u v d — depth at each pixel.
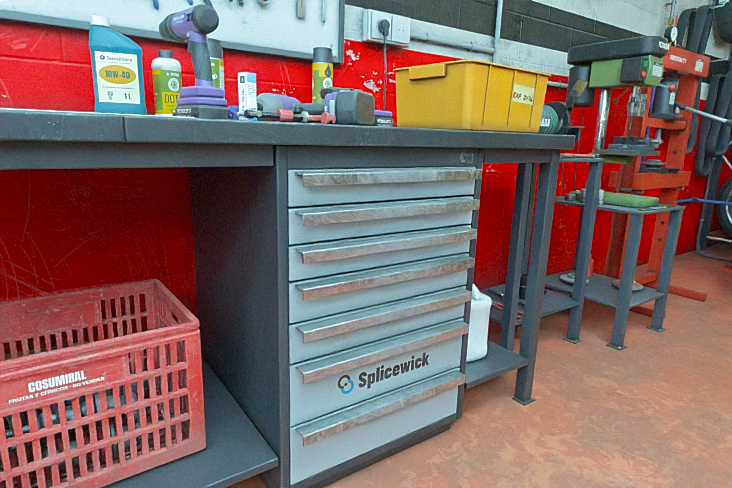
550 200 1.391
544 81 1.350
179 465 0.971
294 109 1.067
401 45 1.729
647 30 2.762
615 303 1.969
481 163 1.190
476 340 1.449
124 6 1.226
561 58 2.350
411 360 1.186
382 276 1.031
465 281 1.247
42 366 0.797
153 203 1.382
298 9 1.486
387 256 1.072
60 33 1.177
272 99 1.029
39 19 1.125
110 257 1.344
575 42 2.389
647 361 1.853
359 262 1.029
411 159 1.057
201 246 1.344
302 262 0.946
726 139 3.425
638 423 1.440
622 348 1.952
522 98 1.302
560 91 2.398
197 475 0.944
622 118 2.795
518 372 1.533
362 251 0.985
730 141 3.603
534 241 1.432
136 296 1.186
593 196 1.872
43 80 1.176
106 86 1.101
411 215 1.045
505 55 2.114
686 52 2.311
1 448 0.782
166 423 0.948
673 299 2.608
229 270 1.160
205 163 0.798
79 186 1.266
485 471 1.212
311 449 1.055
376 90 1.753
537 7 2.174
